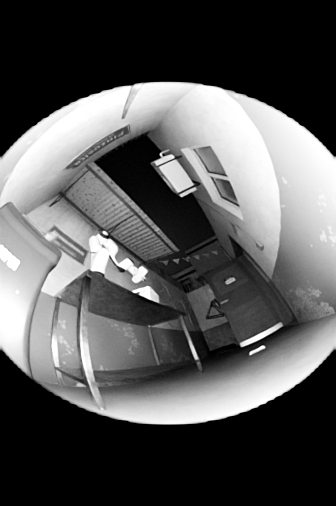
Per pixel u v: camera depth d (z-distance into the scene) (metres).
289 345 0.429
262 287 2.188
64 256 1.119
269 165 0.418
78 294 0.765
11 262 0.251
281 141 0.198
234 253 2.818
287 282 0.988
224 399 0.145
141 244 2.289
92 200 1.540
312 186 0.250
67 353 0.496
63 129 0.173
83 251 1.432
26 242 0.350
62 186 1.184
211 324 3.059
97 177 1.256
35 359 0.222
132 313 1.113
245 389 0.171
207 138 0.628
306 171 0.221
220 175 1.211
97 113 0.189
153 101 0.236
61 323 0.667
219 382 0.379
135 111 0.331
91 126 0.304
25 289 0.277
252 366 0.446
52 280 0.844
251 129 0.264
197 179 1.672
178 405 0.168
